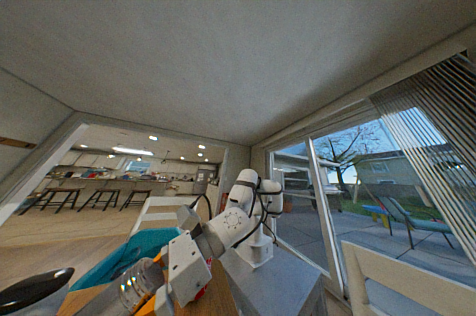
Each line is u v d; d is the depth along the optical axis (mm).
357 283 254
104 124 1770
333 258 889
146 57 871
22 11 655
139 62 912
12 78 1107
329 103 1240
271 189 410
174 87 1146
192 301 239
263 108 1392
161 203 773
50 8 636
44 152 1412
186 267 145
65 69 1014
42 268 902
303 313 273
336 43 718
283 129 1874
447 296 184
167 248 207
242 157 2698
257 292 302
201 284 149
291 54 794
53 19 682
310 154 1314
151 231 613
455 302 179
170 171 5471
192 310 223
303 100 1221
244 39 725
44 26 718
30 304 140
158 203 766
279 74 945
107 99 1393
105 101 1434
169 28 693
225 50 793
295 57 811
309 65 860
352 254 280
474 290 173
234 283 330
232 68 917
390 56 772
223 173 2333
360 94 879
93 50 843
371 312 226
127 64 935
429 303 194
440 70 600
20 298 138
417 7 559
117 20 670
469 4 541
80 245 1211
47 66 995
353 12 587
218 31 693
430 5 551
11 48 862
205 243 190
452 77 554
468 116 520
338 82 987
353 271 266
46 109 1390
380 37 678
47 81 1164
